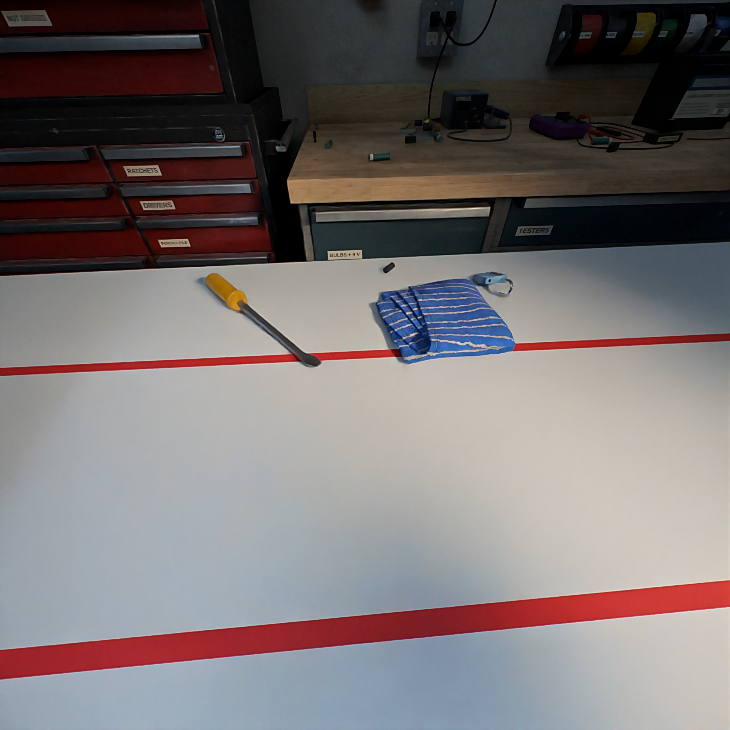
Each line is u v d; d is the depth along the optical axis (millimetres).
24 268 926
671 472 338
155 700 224
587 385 425
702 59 816
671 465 343
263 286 616
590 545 290
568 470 341
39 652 243
